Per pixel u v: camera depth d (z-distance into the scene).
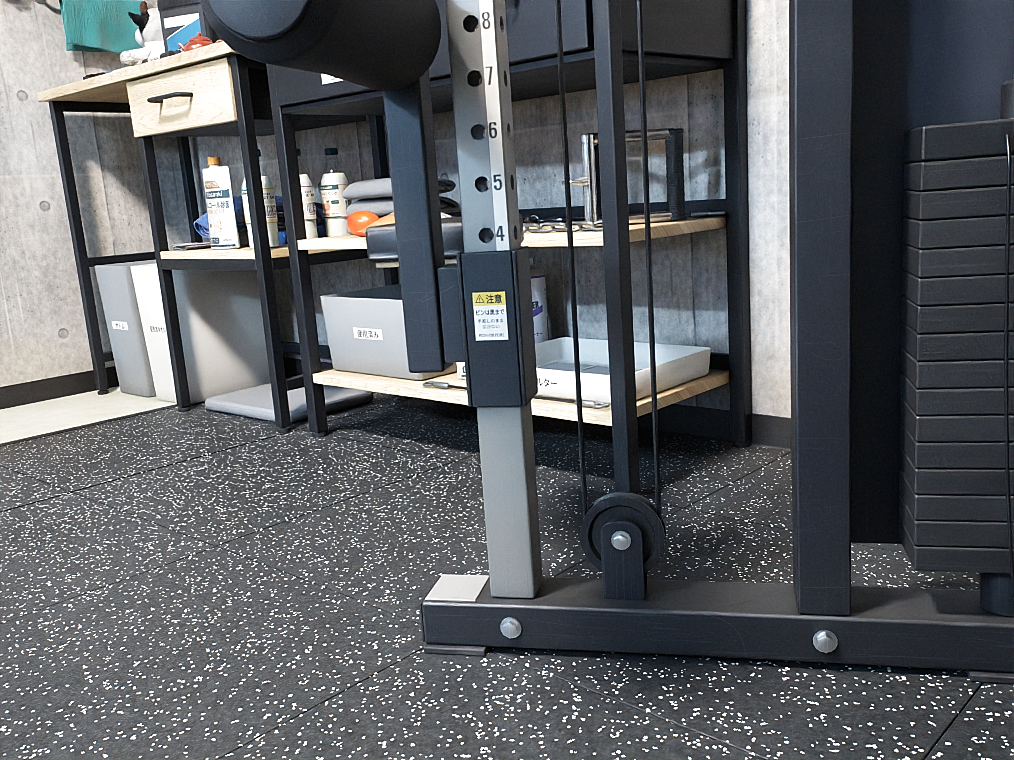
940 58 0.897
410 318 0.990
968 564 0.896
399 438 1.973
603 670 0.980
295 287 1.969
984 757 0.803
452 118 2.107
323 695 0.971
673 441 1.808
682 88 1.709
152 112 2.182
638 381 1.538
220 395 2.401
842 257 0.868
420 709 0.931
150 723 0.944
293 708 0.950
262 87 2.011
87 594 1.276
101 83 2.286
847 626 0.936
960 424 0.871
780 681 0.938
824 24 0.831
